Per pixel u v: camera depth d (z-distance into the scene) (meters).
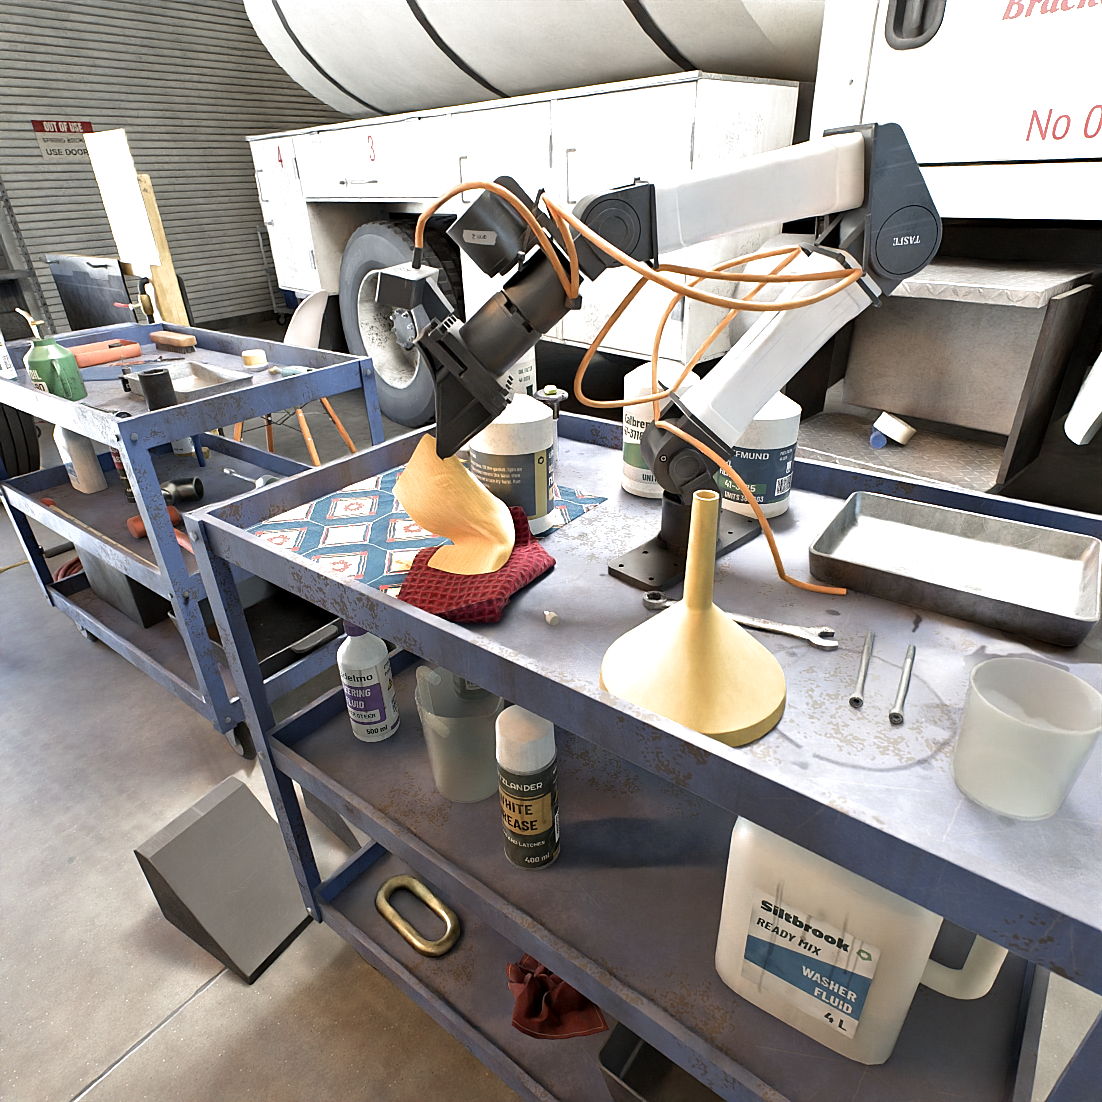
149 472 1.268
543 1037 0.976
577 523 0.846
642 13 2.404
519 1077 0.901
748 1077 0.592
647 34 2.498
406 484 0.745
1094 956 0.350
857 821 0.406
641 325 2.459
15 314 5.488
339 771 0.966
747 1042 0.651
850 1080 0.622
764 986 0.653
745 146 2.218
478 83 3.300
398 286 0.574
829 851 0.428
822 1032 0.635
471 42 2.977
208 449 2.147
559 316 0.627
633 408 0.859
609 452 1.056
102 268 2.443
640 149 2.218
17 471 2.985
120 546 1.599
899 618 0.649
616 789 0.923
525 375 0.993
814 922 0.582
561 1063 0.948
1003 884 0.365
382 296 0.577
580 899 0.785
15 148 5.180
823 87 1.924
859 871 0.420
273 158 3.976
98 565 1.935
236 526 0.850
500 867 0.824
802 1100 0.610
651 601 0.672
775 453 0.796
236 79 6.236
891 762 0.494
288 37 3.677
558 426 1.119
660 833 0.860
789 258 0.672
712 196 0.586
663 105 2.108
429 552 0.737
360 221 4.130
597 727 0.516
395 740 1.016
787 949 0.614
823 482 0.891
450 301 3.351
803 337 0.651
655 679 0.525
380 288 0.575
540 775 0.749
